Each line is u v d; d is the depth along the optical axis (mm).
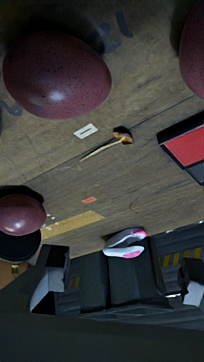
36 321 105
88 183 402
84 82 187
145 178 403
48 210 469
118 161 360
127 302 1858
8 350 95
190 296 142
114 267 2024
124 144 317
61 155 339
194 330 106
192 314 2434
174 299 2571
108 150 338
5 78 188
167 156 359
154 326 106
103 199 450
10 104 265
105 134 312
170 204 486
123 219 528
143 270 2007
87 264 2189
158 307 1942
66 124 293
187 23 183
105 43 220
